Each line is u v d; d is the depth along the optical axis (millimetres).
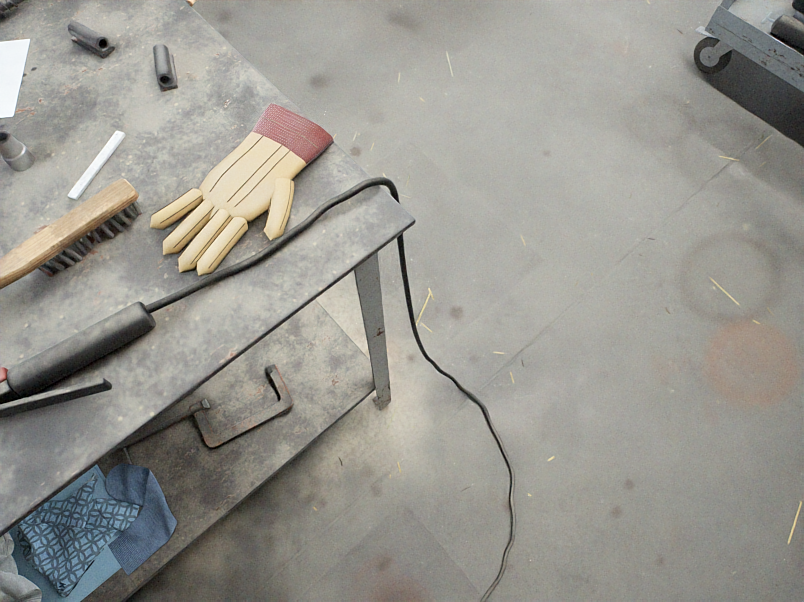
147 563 1094
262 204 647
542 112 1837
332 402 1227
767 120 1812
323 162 697
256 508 1323
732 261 1592
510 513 1312
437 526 1302
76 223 612
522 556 1272
